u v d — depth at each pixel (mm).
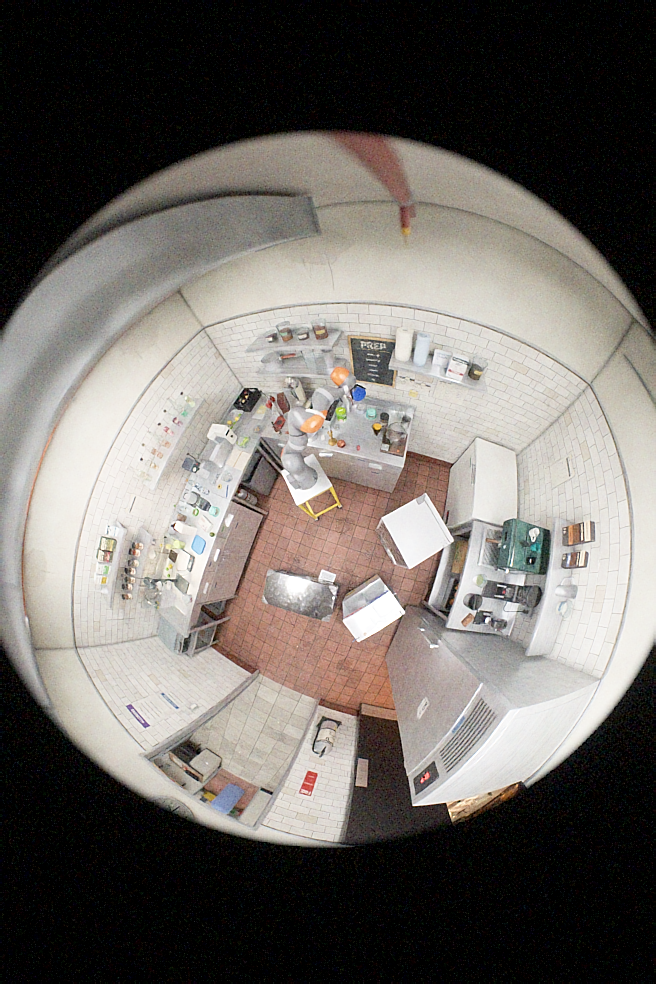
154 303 162
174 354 1252
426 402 1616
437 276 591
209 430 1902
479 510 1436
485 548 1234
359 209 320
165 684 927
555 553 656
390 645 1742
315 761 635
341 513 2526
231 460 1996
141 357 968
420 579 2074
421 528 1493
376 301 908
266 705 1687
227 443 1968
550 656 408
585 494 594
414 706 660
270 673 1900
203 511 1860
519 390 980
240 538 2160
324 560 2360
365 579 2198
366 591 1785
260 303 1093
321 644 1989
